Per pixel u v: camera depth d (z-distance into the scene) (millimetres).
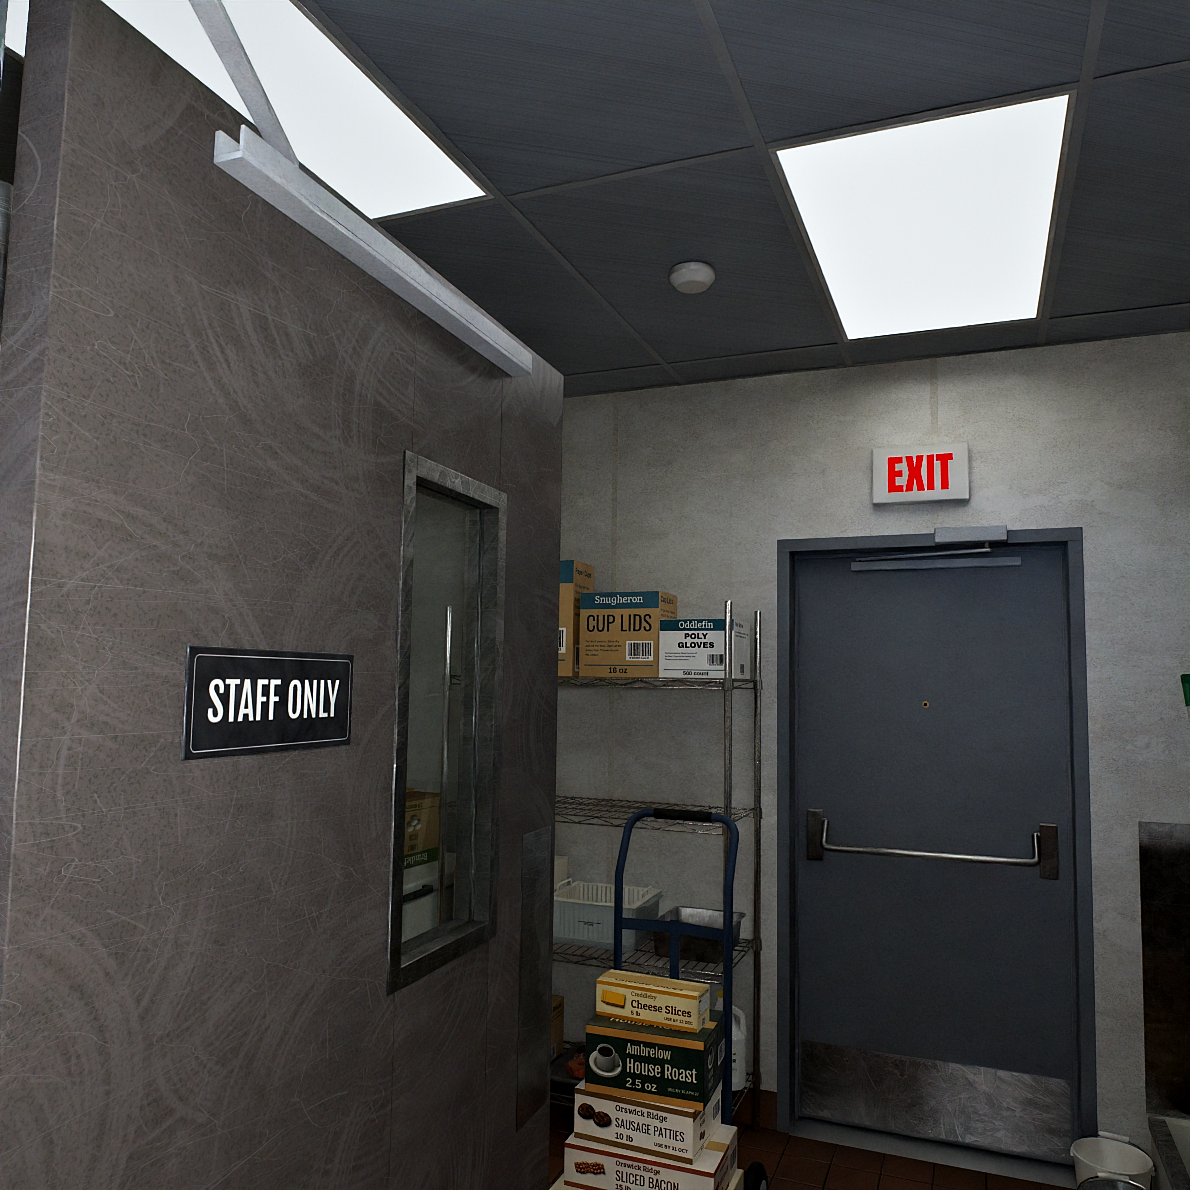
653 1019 2443
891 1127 3227
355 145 2033
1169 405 2993
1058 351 3132
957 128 1934
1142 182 2122
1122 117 1880
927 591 3338
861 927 3324
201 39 1694
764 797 3376
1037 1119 3061
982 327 2996
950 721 3272
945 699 3284
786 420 3465
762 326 3034
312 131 1981
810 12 1603
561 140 2001
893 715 3345
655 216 2326
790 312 2915
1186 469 2959
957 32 1645
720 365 3415
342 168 2126
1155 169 2067
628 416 3709
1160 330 3002
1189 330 2985
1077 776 2998
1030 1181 2935
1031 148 2000
